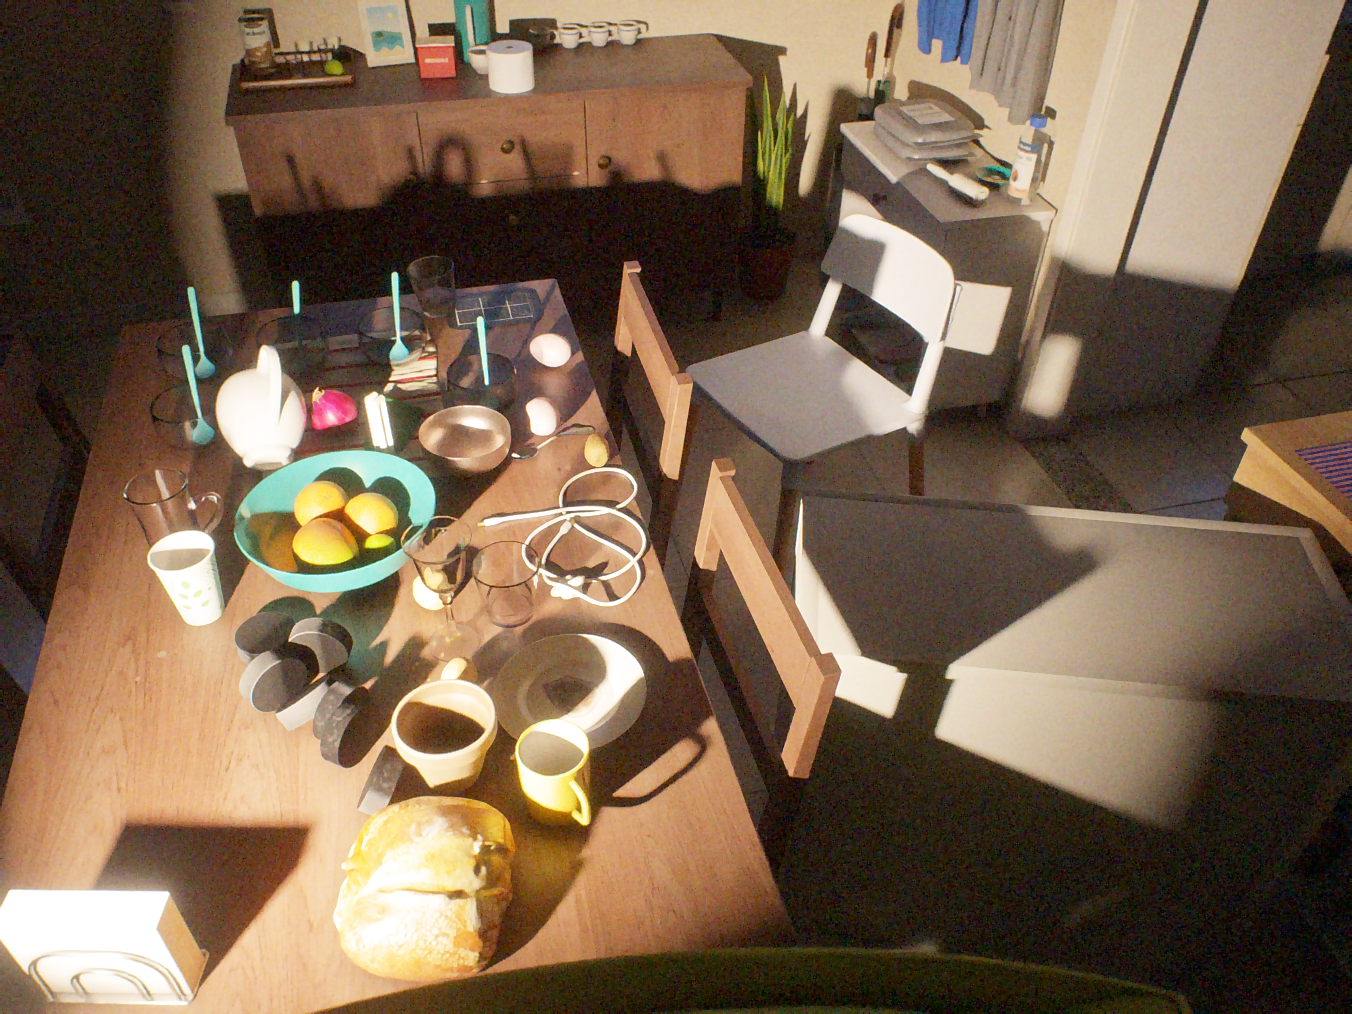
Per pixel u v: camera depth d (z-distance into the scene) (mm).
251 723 1305
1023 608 1474
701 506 2819
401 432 1755
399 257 3072
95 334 3406
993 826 1633
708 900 1137
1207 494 2891
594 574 1515
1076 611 1471
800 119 3564
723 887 1148
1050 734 1484
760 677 2372
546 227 3129
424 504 1539
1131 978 1837
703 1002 770
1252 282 3814
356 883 1065
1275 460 1692
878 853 1712
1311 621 1464
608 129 2992
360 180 2906
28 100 2953
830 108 3567
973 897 1763
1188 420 3156
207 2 2915
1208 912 1716
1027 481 2922
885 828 1667
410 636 1419
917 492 2538
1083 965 1853
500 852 1106
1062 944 1824
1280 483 1703
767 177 3422
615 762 1270
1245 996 1843
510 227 3100
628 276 1904
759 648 2438
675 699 1344
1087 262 2724
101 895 992
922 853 1699
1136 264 2846
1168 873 1661
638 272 1920
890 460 2984
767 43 3376
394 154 2885
